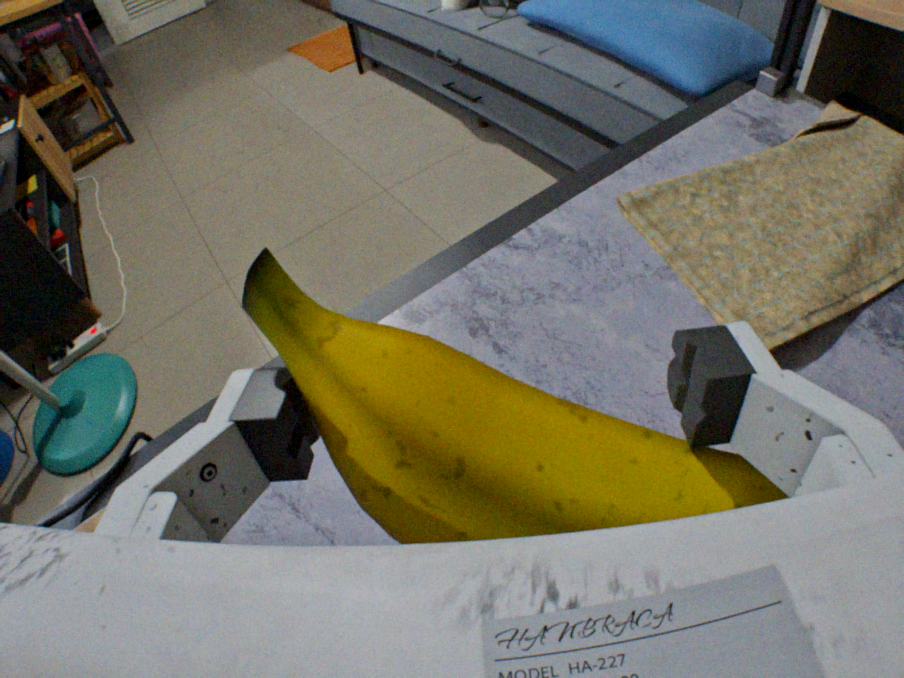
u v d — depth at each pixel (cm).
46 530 5.8
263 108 215.7
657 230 41.6
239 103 223.1
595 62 119.7
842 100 102.9
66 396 118.3
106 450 115.9
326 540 29.9
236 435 8.6
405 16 161.7
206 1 360.3
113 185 196.2
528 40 131.3
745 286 36.7
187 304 145.7
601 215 44.4
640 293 38.8
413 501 8.5
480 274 41.6
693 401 8.9
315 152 186.4
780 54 53.4
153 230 170.9
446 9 150.7
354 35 207.5
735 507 8.4
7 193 111.1
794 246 38.6
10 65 240.3
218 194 178.3
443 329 38.6
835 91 114.8
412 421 8.3
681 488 8.5
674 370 9.7
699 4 113.8
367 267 146.3
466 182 165.0
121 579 5.0
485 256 42.7
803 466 7.3
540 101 135.1
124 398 123.6
